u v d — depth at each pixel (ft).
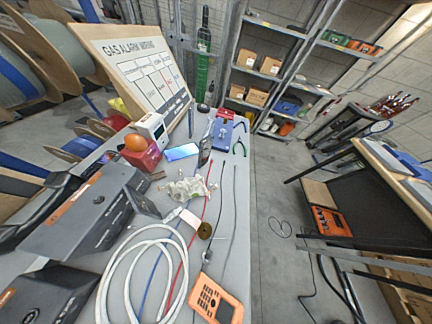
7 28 1.349
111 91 7.193
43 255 0.531
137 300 0.711
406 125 5.928
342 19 3.899
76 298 0.589
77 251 0.581
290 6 3.916
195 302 0.705
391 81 4.848
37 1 1.509
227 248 0.965
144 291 0.738
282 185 5.246
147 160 1.083
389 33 3.920
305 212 4.621
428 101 5.103
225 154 1.646
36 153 3.968
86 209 0.666
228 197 1.249
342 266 3.679
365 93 5.357
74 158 2.172
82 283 0.618
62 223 0.609
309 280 3.289
